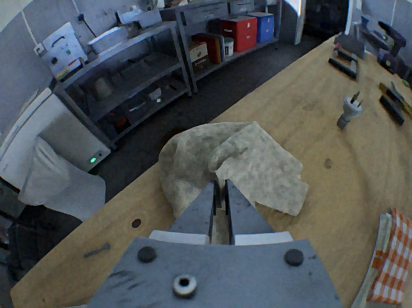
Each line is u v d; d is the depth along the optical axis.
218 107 1.423
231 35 1.525
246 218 0.079
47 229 0.858
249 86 1.540
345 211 0.135
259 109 0.255
